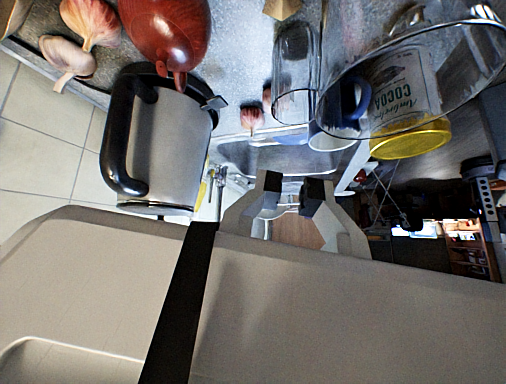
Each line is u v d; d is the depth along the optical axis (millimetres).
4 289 51
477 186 2578
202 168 332
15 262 55
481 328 54
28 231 61
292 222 1712
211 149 550
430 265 4679
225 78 295
